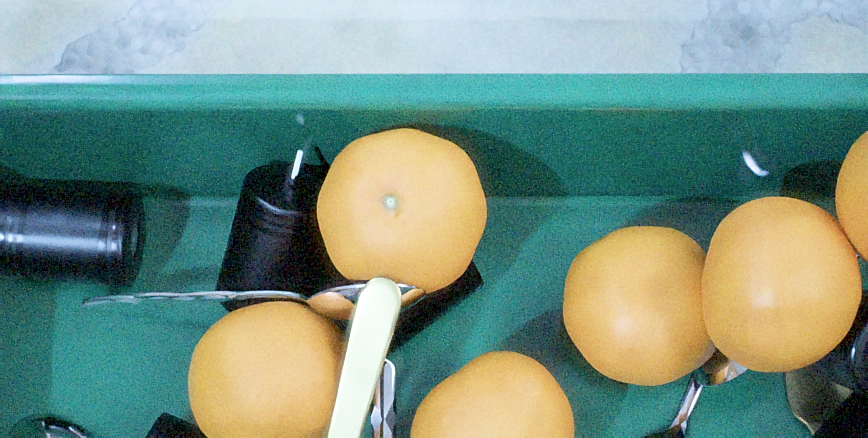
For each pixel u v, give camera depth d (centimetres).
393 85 61.0
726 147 64.1
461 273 61.7
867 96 60.8
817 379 66.1
